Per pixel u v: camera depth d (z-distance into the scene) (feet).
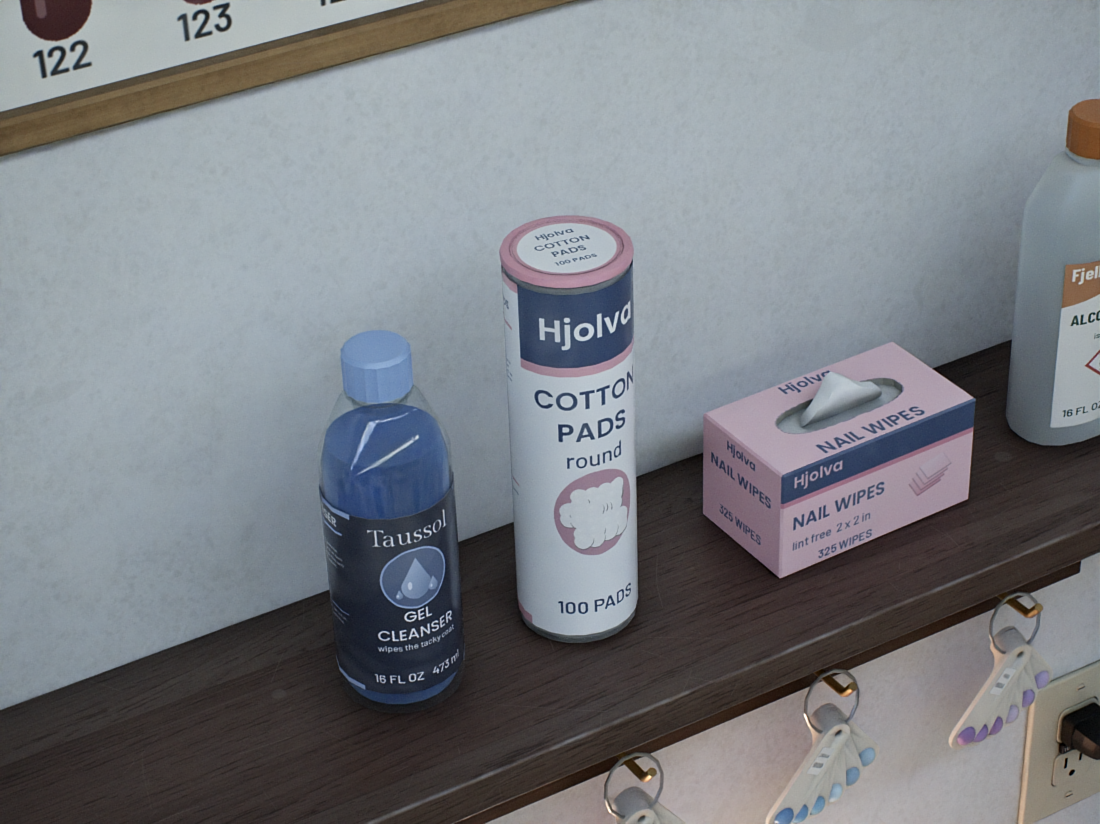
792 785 4.833
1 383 3.655
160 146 3.604
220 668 3.996
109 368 3.740
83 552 3.878
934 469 4.232
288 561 4.102
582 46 3.913
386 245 3.899
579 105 3.966
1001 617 5.179
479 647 4.021
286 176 3.741
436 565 3.757
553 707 3.891
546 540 3.916
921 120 4.375
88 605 3.932
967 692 5.242
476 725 3.860
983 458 4.428
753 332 4.408
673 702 3.905
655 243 4.189
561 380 3.738
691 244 4.232
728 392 4.447
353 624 3.807
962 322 4.682
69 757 3.825
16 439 3.715
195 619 4.058
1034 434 4.444
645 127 4.058
